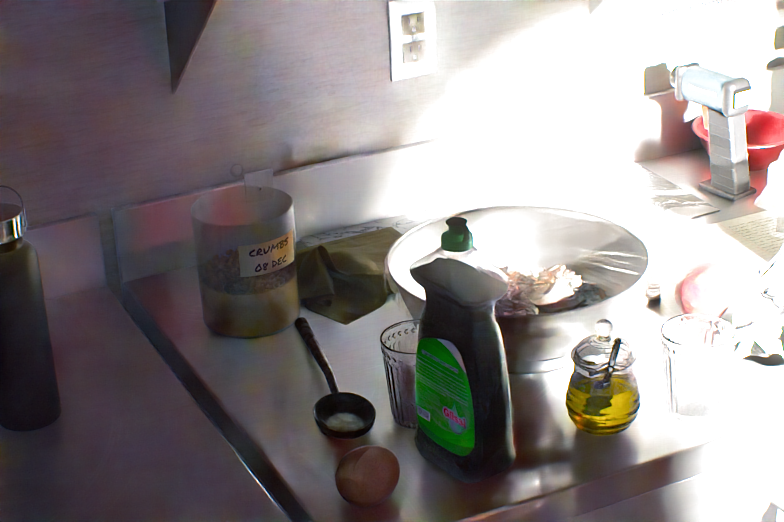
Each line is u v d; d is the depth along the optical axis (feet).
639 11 7.680
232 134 6.982
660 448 5.537
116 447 5.699
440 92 7.362
